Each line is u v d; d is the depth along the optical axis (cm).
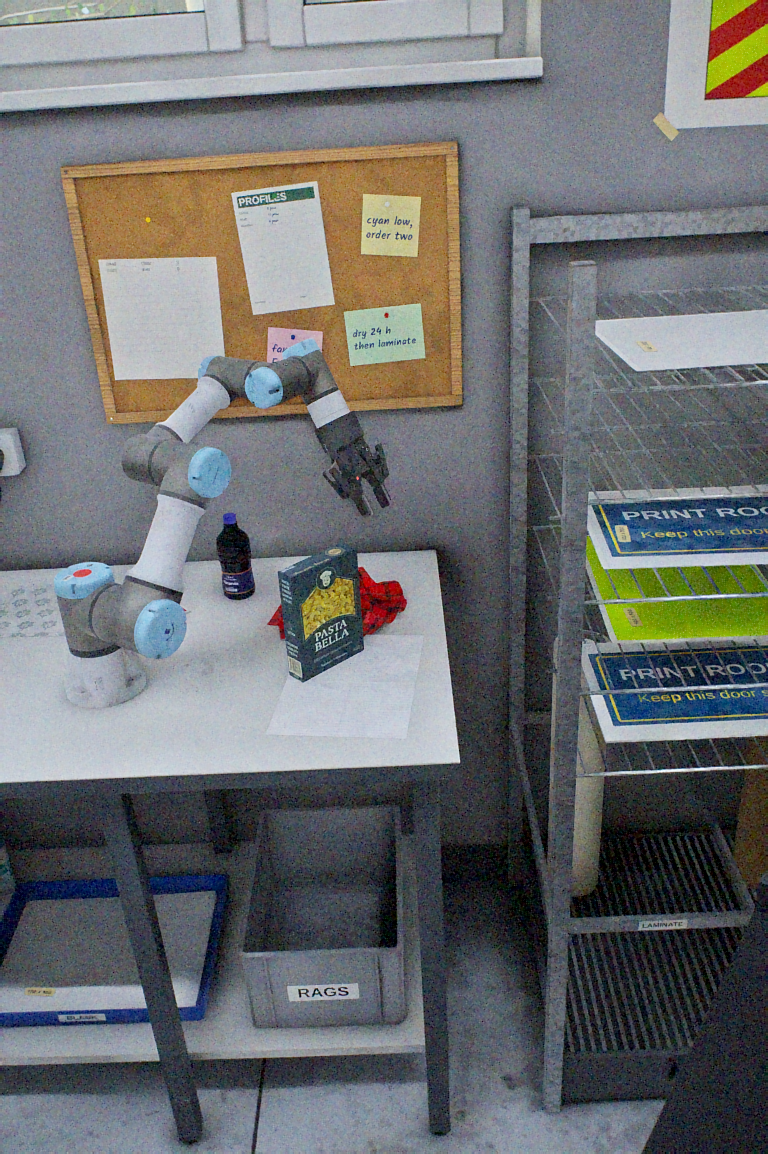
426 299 176.3
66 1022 185.4
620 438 189.5
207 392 158.0
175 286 175.3
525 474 188.4
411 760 137.4
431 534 198.8
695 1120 100.8
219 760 139.9
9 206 170.2
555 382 184.5
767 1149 97.6
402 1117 184.8
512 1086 189.3
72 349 181.7
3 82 175.6
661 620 158.1
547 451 190.7
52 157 166.6
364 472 168.8
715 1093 103.4
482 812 231.5
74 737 146.9
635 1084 181.7
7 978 195.3
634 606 162.7
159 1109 188.9
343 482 162.2
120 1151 181.6
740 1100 102.5
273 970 175.9
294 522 197.6
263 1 169.9
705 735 154.2
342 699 152.0
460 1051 196.9
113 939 203.2
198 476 142.8
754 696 162.9
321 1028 182.6
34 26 169.9
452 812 231.5
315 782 138.0
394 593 180.5
